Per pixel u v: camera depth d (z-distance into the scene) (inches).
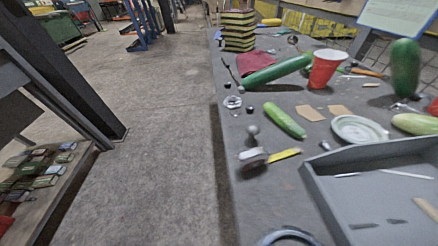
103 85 92.15
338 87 18.53
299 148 11.68
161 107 73.03
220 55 28.27
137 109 72.51
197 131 60.11
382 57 106.79
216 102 74.08
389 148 9.57
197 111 69.50
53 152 45.20
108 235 35.51
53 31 133.56
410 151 10.40
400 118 12.55
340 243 7.27
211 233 35.19
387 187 9.39
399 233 7.63
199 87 85.44
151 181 45.37
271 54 27.62
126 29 129.75
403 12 15.89
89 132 47.84
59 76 39.83
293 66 16.51
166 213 38.73
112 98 80.72
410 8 15.27
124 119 67.38
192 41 154.75
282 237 7.92
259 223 8.44
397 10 16.38
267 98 17.41
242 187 10.00
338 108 15.40
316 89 18.40
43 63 36.93
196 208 39.37
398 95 16.32
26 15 30.64
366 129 12.77
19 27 29.24
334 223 7.56
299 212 8.76
